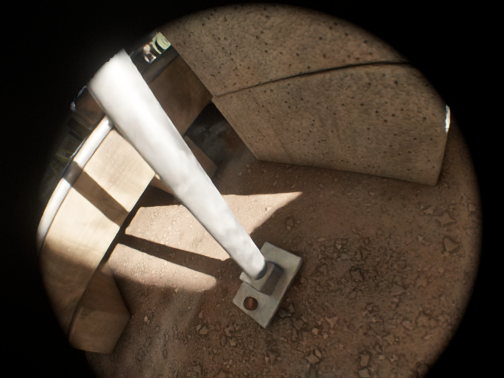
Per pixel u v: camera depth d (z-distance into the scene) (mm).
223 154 631
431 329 206
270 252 361
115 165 411
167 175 160
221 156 632
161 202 714
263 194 456
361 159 313
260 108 330
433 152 221
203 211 193
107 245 444
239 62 259
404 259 258
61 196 345
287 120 324
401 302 238
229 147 632
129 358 447
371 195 324
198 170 175
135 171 446
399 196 298
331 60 198
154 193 786
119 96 113
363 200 327
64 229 366
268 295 326
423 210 270
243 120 388
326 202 362
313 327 281
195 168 171
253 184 490
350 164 339
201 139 780
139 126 130
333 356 251
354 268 289
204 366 339
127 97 116
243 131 426
